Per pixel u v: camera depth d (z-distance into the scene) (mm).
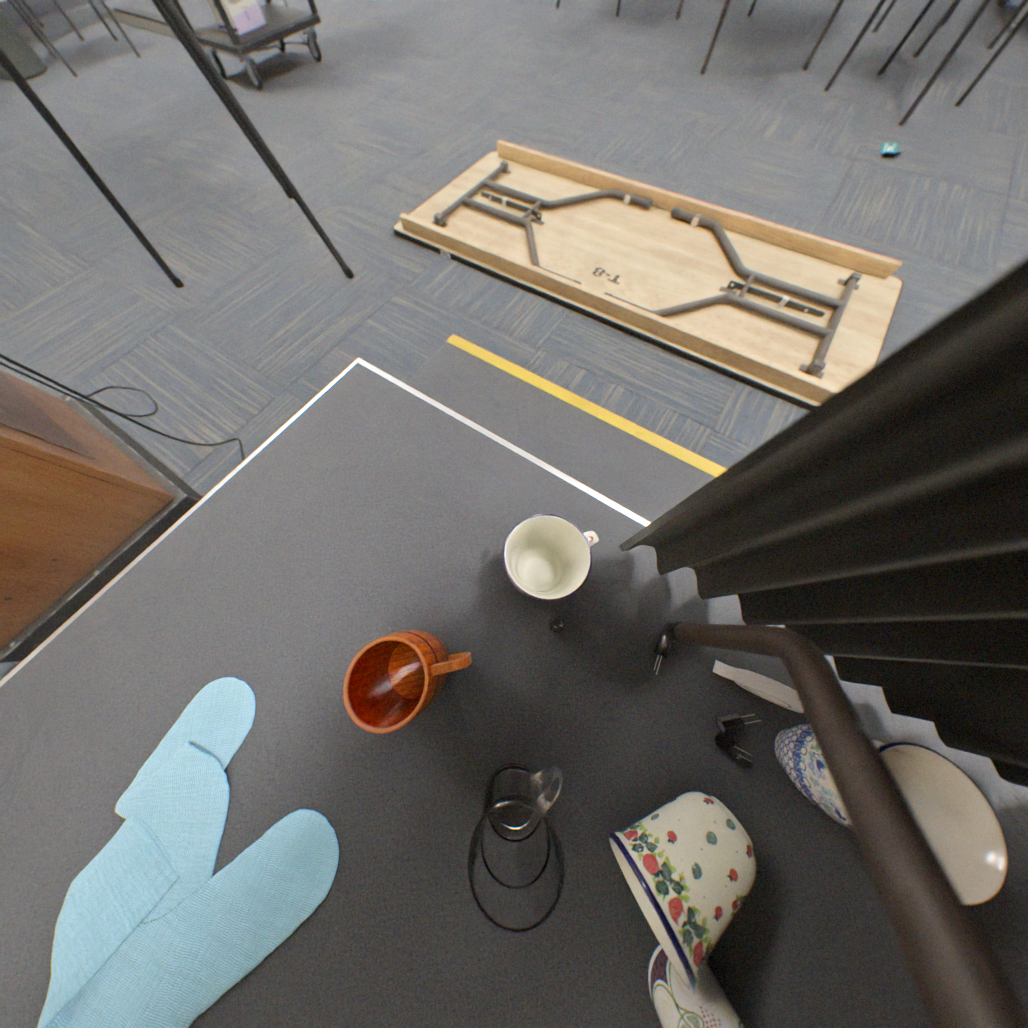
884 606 225
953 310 103
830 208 1227
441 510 469
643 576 426
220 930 306
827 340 912
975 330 109
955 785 251
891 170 1316
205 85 1806
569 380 937
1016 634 194
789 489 209
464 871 320
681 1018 247
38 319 1093
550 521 342
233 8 1590
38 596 631
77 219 1320
